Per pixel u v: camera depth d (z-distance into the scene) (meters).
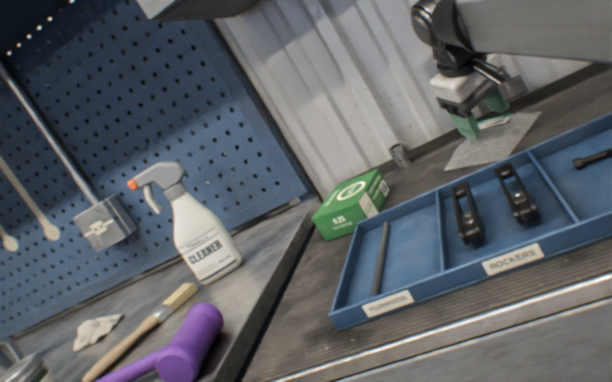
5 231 1.175
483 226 0.464
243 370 0.584
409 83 0.878
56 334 1.094
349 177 0.973
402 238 0.549
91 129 1.019
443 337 0.374
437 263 0.455
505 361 0.368
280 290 0.742
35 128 1.052
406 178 0.754
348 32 0.881
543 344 0.356
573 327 0.346
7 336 1.301
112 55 0.950
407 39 0.860
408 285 0.414
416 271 0.463
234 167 0.968
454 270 0.398
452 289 0.404
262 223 0.997
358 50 0.887
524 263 0.382
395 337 0.391
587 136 0.525
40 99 1.024
